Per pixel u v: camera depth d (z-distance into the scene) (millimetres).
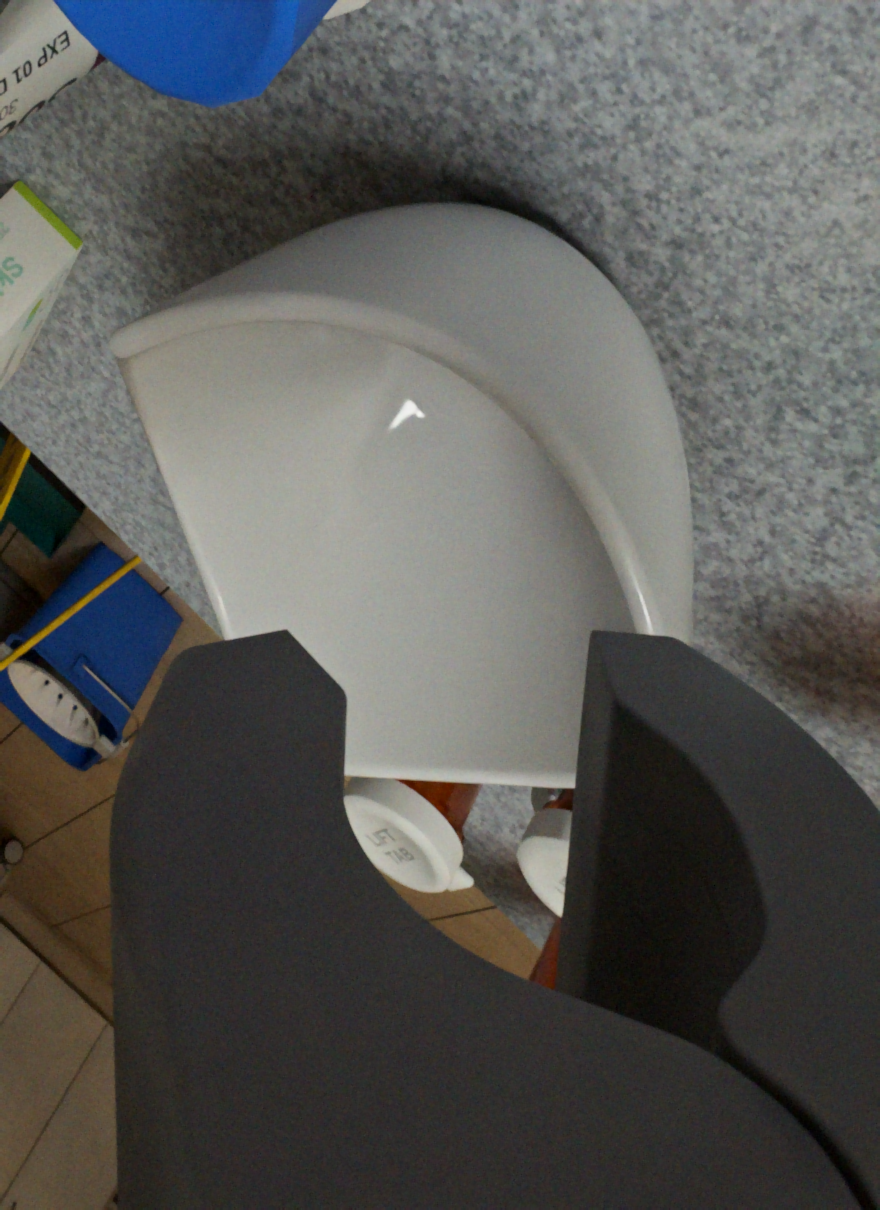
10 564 3223
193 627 2886
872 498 316
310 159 349
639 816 169
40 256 421
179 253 405
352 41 317
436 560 360
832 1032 121
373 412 358
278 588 355
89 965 5307
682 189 292
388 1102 112
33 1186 4911
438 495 361
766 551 347
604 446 255
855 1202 107
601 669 185
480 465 360
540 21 285
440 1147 109
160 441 327
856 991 125
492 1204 105
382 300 254
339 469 359
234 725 163
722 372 317
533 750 331
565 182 308
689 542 280
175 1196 115
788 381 308
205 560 347
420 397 359
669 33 270
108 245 423
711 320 310
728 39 264
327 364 347
